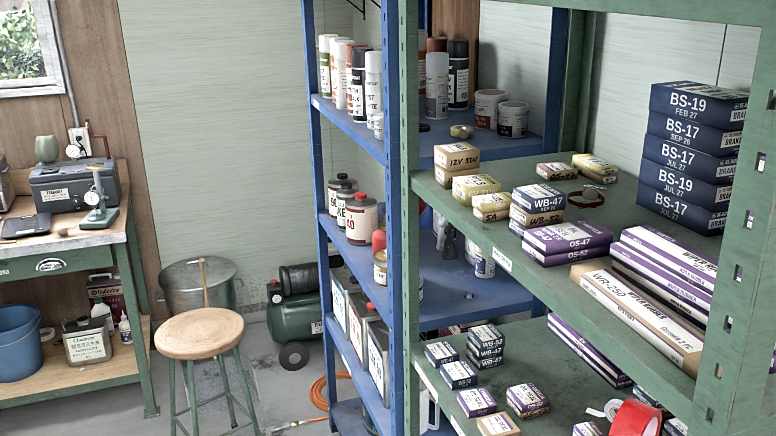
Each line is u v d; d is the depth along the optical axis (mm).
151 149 3038
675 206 1071
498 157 1529
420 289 1688
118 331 3099
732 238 556
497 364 1438
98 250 2495
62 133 2890
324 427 2726
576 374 1405
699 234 1028
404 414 1606
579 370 1418
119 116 2943
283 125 3202
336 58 1904
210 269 3067
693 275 779
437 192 1240
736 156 979
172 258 3251
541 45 1596
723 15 539
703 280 765
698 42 1126
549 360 1456
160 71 2934
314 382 3001
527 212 996
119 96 2914
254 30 3004
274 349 3286
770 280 545
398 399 1675
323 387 2983
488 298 1728
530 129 1700
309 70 2186
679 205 1062
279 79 3119
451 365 1403
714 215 1006
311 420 2745
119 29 2822
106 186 2697
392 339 1616
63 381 2732
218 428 2734
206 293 2908
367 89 1679
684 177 1041
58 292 3126
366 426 2502
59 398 2948
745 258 545
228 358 3054
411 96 1321
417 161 1376
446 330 2081
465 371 1381
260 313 3516
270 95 3131
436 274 1867
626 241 888
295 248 3451
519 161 1419
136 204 3103
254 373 2941
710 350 598
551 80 1498
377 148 1542
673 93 1041
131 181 3058
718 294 579
